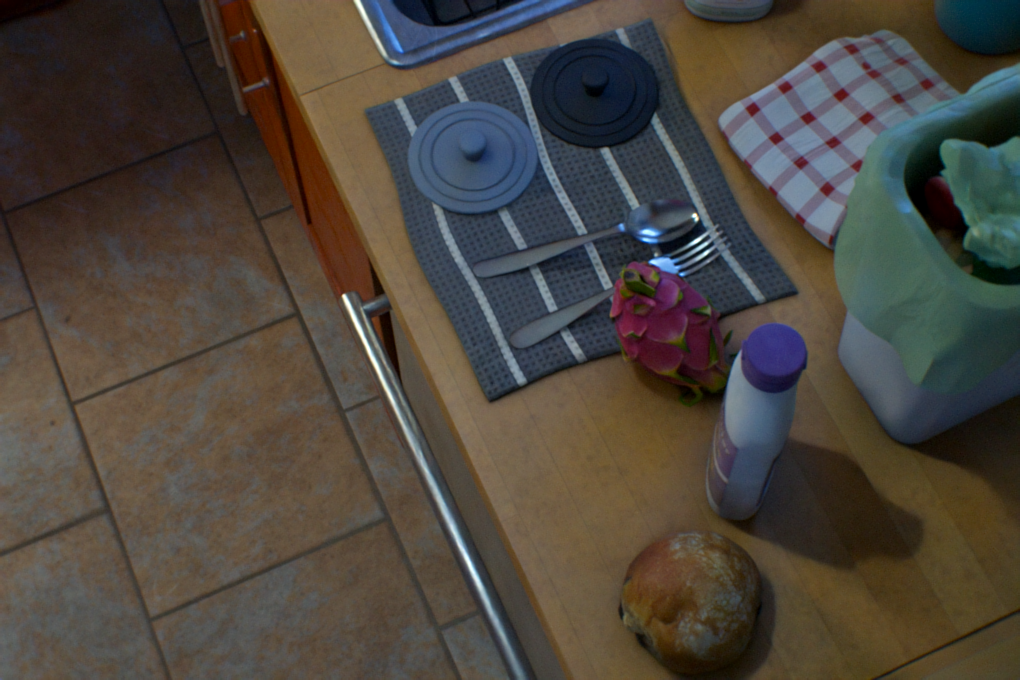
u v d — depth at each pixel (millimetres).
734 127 1345
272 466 2224
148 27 2555
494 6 1583
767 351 1037
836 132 1333
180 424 2254
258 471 2221
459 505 1815
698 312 1204
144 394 2275
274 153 2230
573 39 1410
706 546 1150
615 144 1357
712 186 1338
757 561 1199
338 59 1404
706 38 1408
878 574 1193
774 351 1037
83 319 2328
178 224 2395
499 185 1337
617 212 1330
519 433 1247
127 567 2164
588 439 1244
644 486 1226
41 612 2138
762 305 1292
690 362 1215
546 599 1189
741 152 1340
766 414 1065
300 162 2003
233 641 2117
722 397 1258
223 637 2119
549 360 1270
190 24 2556
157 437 2246
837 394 1257
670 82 1384
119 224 2397
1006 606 1181
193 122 2475
